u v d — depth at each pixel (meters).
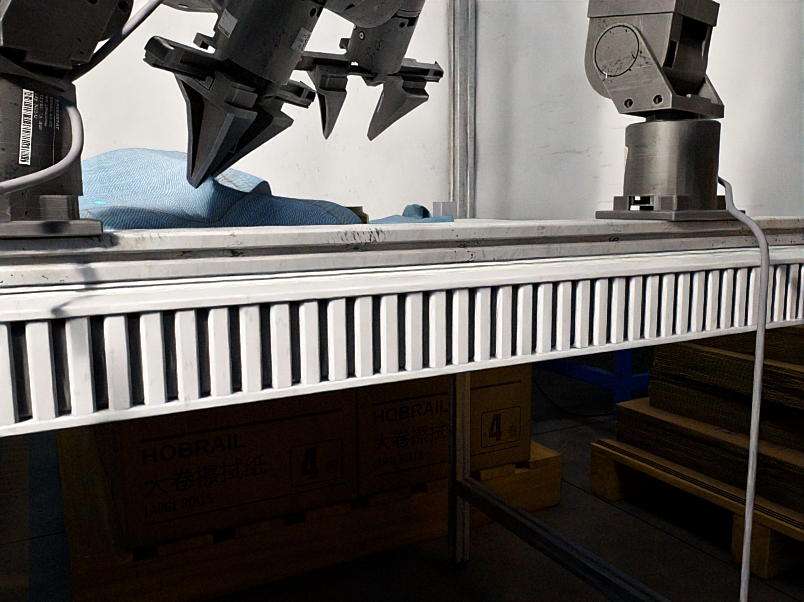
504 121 1.381
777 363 1.572
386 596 1.454
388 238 0.347
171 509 1.393
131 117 1.183
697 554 1.618
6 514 1.853
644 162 0.457
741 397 1.662
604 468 1.916
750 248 0.476
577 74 1.187
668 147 0.447
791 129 0.849
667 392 1.848
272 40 0.452
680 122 0.443
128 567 1.357
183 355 0.265
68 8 0.272
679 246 0.446
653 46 0.443
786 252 0.477
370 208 1.406
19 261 0.275
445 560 1.599
